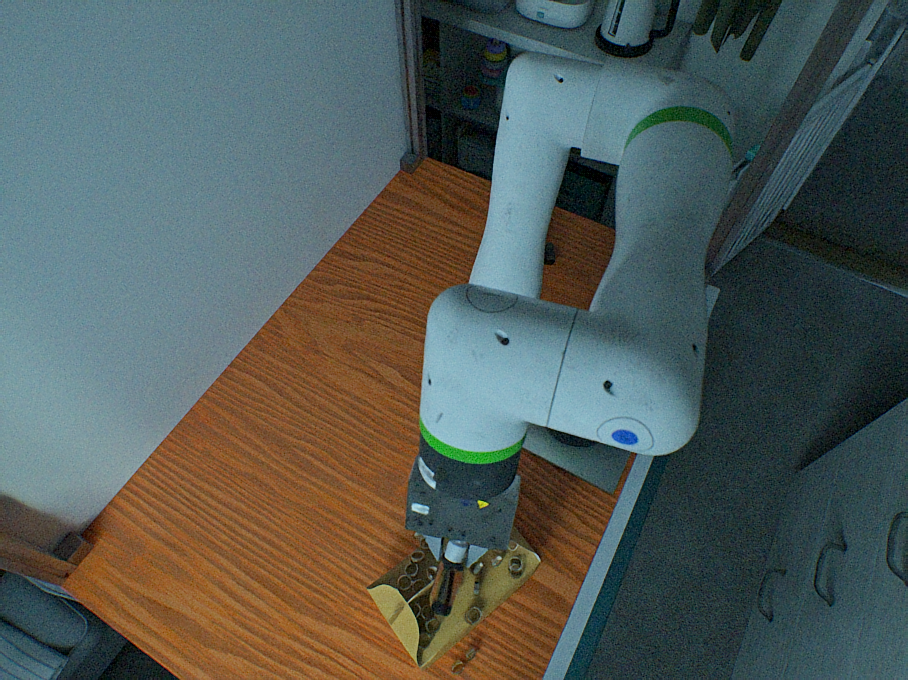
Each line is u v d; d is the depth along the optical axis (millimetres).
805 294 2252
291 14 966
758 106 1976
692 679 1571
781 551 1596
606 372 437
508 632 961
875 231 2229
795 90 946
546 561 1020
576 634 961
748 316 2198
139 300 938
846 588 1190
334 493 1086
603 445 1121
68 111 708
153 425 1099
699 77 701
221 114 925
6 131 655
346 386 1204
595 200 2212
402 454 1125
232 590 997
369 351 1248
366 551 1030
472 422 491
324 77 1111
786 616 1382
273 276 1240
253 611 979
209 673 930
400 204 1477
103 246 835
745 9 1704
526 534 1045
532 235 857
